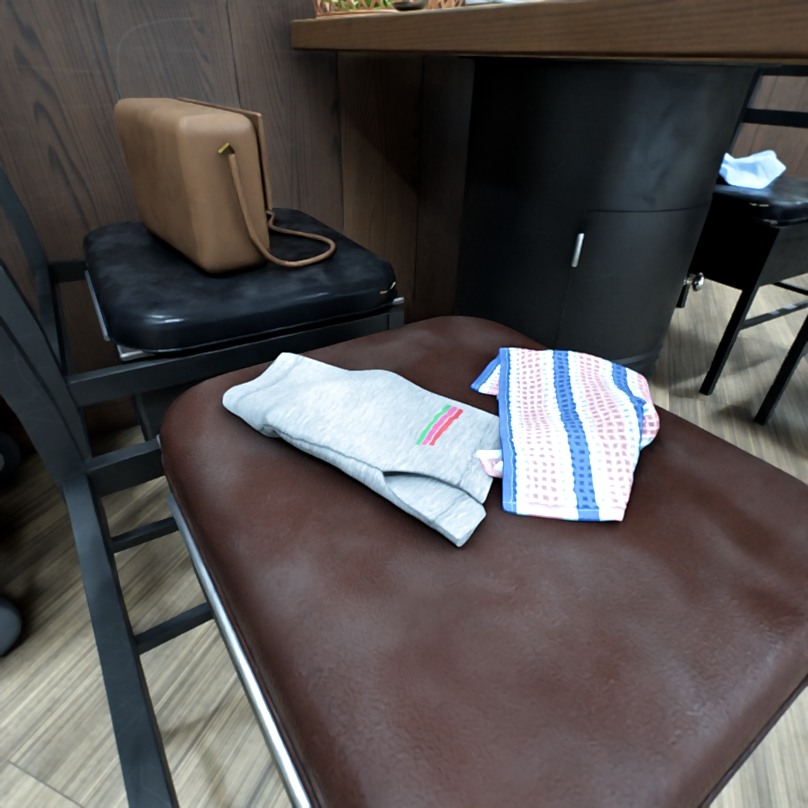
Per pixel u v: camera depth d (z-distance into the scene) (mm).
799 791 599
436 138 1184
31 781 585
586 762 202
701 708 221
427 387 430
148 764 242
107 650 287
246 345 592
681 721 216
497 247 869
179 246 646
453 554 285
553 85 710
